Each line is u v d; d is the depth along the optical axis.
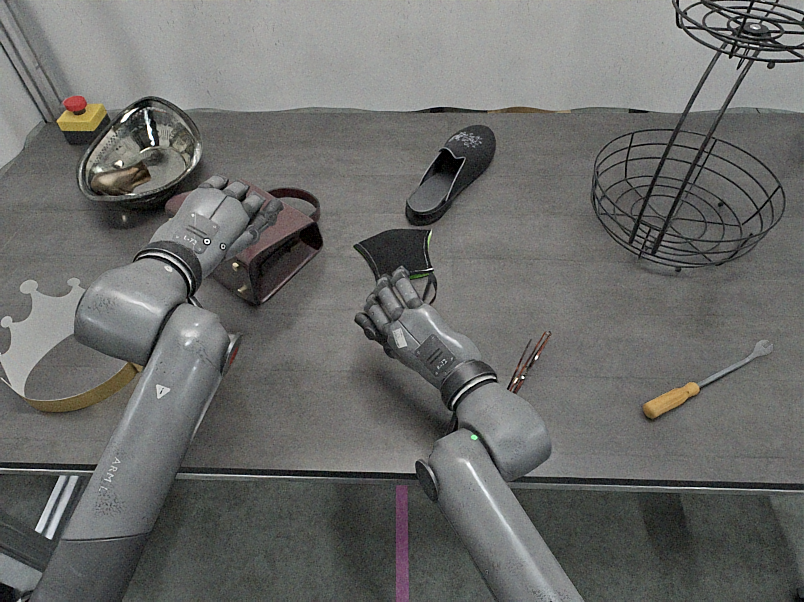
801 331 0.768
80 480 1.209
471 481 0.486
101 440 0.680
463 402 0.560
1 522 0.983
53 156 1.081
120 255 0.895
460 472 0.492
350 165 1.043
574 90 1.123
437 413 0.696
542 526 1.327
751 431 0.671
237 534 1.329
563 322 0.787
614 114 1.140
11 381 0.704
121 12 1.026
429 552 1.294
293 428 0.686
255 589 1.249
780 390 0.707
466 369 0.569
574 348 0.757
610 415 0.689
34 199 0.994
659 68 1.078
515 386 0.719
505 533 0.460
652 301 0.809
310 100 1.171
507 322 0.789
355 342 0.771
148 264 0.493
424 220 0.915
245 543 1.315
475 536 0.469
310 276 0.856
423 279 0.847
